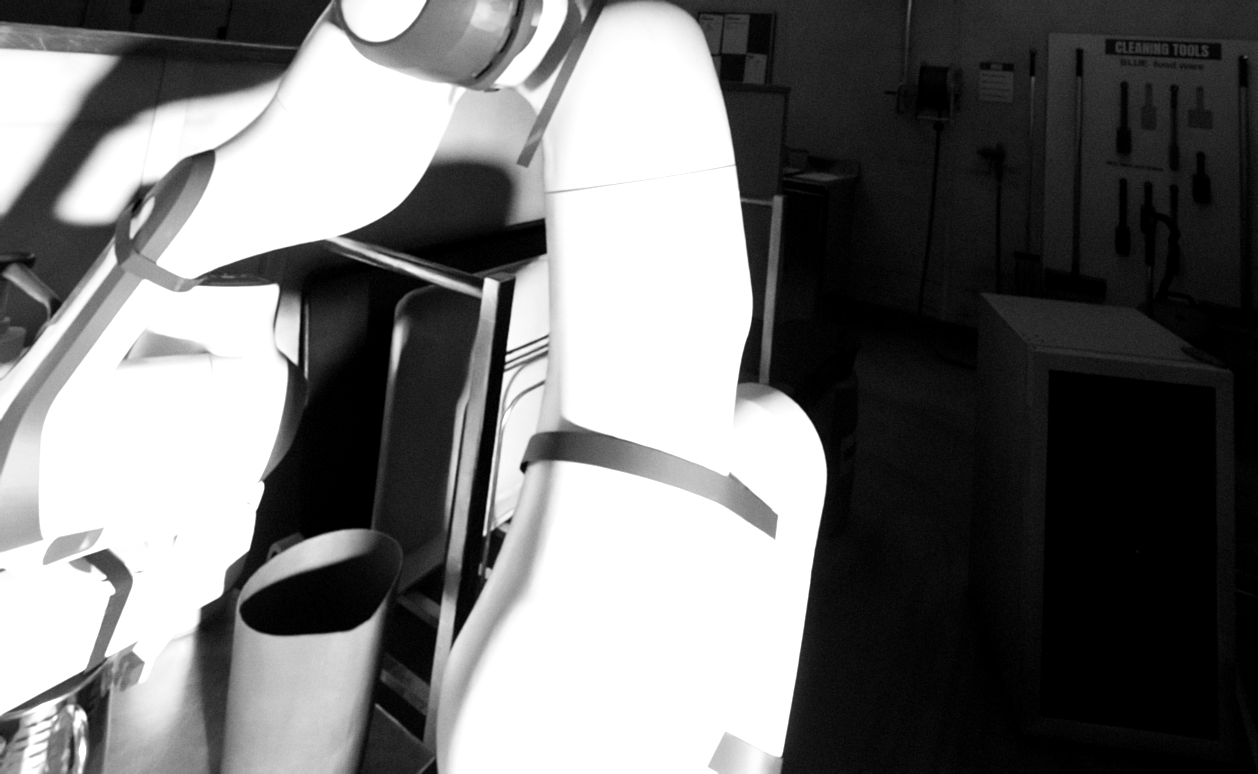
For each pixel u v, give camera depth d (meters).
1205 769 1.450
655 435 0.286
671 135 0.335
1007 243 3.797
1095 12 3.774
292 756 0.481
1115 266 3.530
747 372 1.804
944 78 3.812
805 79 4.529
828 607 1.813
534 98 0.361
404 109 0.427
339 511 0.976
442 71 0.338
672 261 0.317
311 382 0.985
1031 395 1.575
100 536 0.456
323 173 0.412
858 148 4.285
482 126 1.311
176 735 0.548
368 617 0.583
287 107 0.413
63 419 0.381
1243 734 1.541
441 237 1.231
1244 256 3.259
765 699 0.324
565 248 0.327
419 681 0.753
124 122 0.820
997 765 1.420
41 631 0.449
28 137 0.745
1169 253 3.263
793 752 1.411
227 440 0.439
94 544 0.454
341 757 0.503
